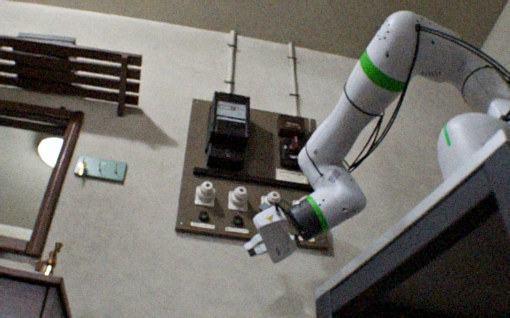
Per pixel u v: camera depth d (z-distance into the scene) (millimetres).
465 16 2198
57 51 1658
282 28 2288
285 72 2207
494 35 2219
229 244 1550
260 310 1418
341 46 2355
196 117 1864
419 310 663
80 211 1505
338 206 1231
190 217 1560
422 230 485
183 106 1920
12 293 972
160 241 1502
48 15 2135
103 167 1623
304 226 1222
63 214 1482
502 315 694
